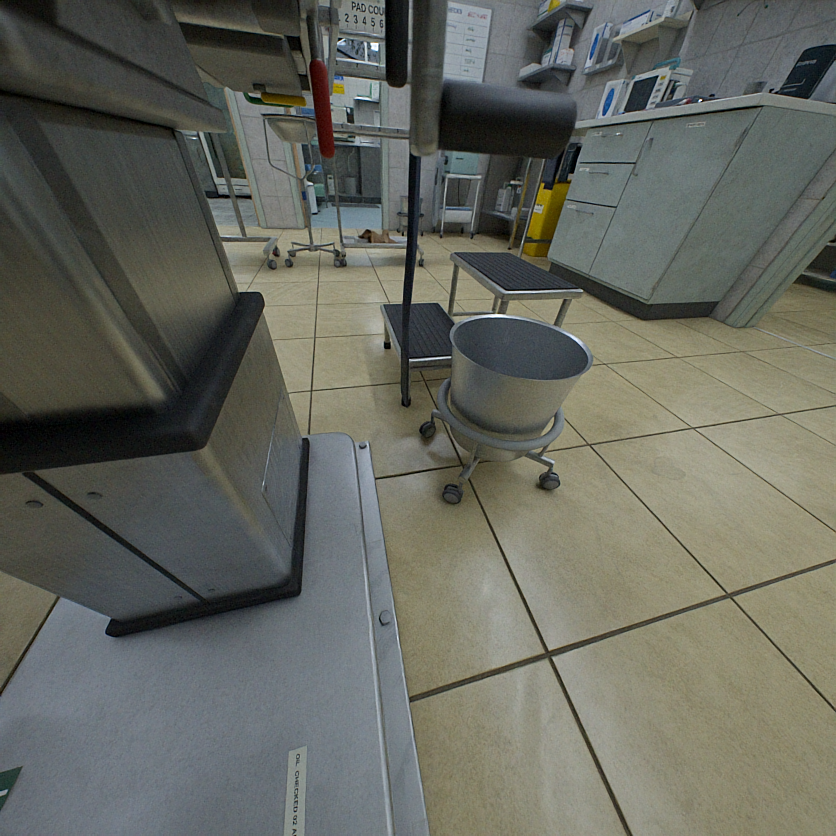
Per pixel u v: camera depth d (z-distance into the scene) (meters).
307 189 3.841
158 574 0.331
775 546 0.656
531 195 3.244
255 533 0.326
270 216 3.210
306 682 0.369
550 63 2.590
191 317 0.272
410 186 0.333
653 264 1.539
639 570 0.599
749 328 1.680
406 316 0.436
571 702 0.444
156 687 0.359
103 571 0.303
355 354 1.217
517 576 0.578
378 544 0.601
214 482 0.256
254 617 0.419
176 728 0.334
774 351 1.456
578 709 0.438
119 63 0.154
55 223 0.149
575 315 1.695
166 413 0.222
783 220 1.452
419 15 0.115
